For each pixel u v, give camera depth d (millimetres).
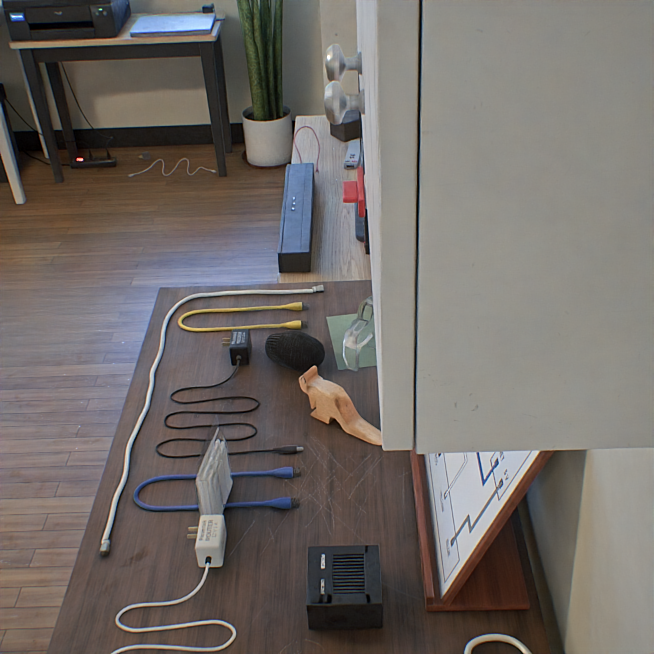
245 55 3885
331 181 2612
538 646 1032
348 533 1184
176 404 1423
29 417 2562
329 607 1035
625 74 373
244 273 3164
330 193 2548
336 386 1342
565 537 1018
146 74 3938
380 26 364
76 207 3655
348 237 2331
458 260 427
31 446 2459
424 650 1034
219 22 3584
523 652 1022
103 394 2633
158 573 1145
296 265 2179
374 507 1220
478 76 374
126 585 1131
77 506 2263
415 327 460
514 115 384
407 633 1053
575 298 439
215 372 1488
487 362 463
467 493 1090
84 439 2472
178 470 1298
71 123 3991
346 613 1041
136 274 3193
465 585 1094
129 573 1147
